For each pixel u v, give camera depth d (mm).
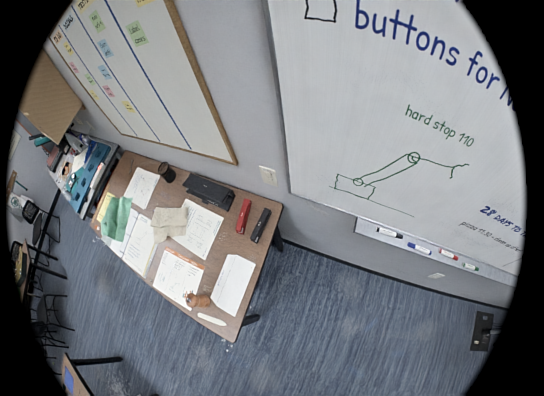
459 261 620
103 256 1946
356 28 255
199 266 977
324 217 975
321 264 1592
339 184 669
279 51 360
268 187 955
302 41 322
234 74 472
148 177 1257
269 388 1267
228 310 872
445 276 927
